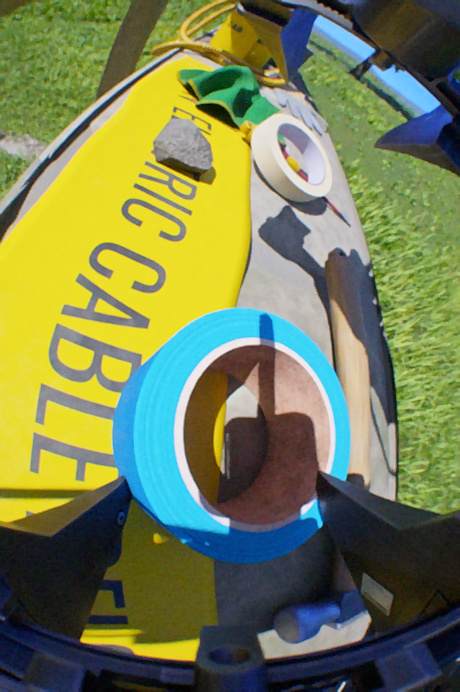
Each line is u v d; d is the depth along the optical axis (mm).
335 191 366
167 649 87
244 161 262
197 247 189
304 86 716
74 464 110
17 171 1006
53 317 126
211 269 189
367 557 66
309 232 278
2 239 129
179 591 108
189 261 181
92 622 79
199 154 194
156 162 197
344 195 393
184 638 95
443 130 95
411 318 1239
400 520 60
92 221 153
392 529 59
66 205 146
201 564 120
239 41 391
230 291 191
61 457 107
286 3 65
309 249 277
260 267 237
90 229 150
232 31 373
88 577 62
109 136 180
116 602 90
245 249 213
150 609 96
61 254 137
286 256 262
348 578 137
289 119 251
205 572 119
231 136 270
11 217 136
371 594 58
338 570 143
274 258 251
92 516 74
